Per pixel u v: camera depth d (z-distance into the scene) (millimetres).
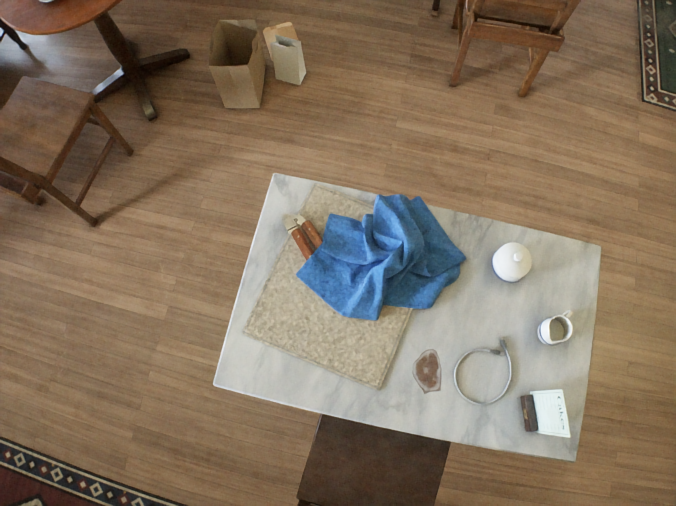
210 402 1876
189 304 1982
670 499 1752
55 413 1853
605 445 1821
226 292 1996
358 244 1275
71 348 1928
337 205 1320
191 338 1945
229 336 1229
